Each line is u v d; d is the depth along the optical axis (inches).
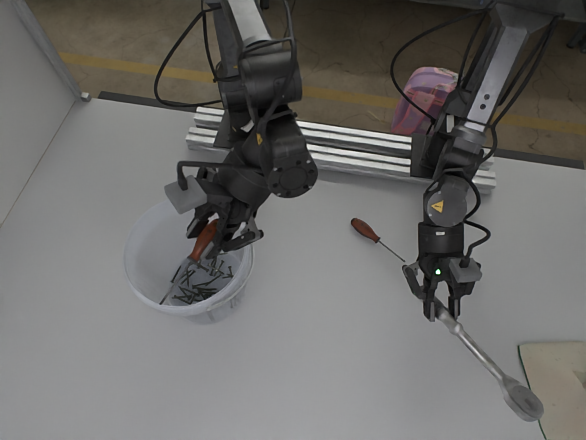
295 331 30.82
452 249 25.38
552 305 32.31
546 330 31.33
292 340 30.49
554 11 22.08
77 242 33.93
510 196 37.21
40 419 27.55
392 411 28.32
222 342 30.30
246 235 19.95
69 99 40.65
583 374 27.25
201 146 38.32
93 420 27.60
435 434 27.69
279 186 17.05
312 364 29.70
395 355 30.15
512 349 30.57
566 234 35.44
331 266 33.45
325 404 28.43
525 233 35.39
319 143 38.96
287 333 30.73
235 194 19.23
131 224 34.87
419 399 28.73
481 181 36.03
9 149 34.11
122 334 30.40
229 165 17.51
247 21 18.28
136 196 36.23
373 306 31.91
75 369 29.13
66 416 27.67
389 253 34.15
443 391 29.03
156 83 27.80
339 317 31.42
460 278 22.93
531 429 27.99
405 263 33.74
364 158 37.08
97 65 92.65
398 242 34.67
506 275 33.45
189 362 29.56
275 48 16.79
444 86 68.27
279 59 16.03
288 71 15.64
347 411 28.25
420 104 71.82
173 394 28.50
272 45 16.91
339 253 34.04
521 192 37.46
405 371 29.62
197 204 17.95
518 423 28.15
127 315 31.09
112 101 41.64
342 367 29.65
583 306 32.33
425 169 36.23
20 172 35.72
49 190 36.31
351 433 27.60
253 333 30.67
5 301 31.39
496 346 30.65
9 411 27.73
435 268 26.19
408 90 71.63
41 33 34.77
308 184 17.46
